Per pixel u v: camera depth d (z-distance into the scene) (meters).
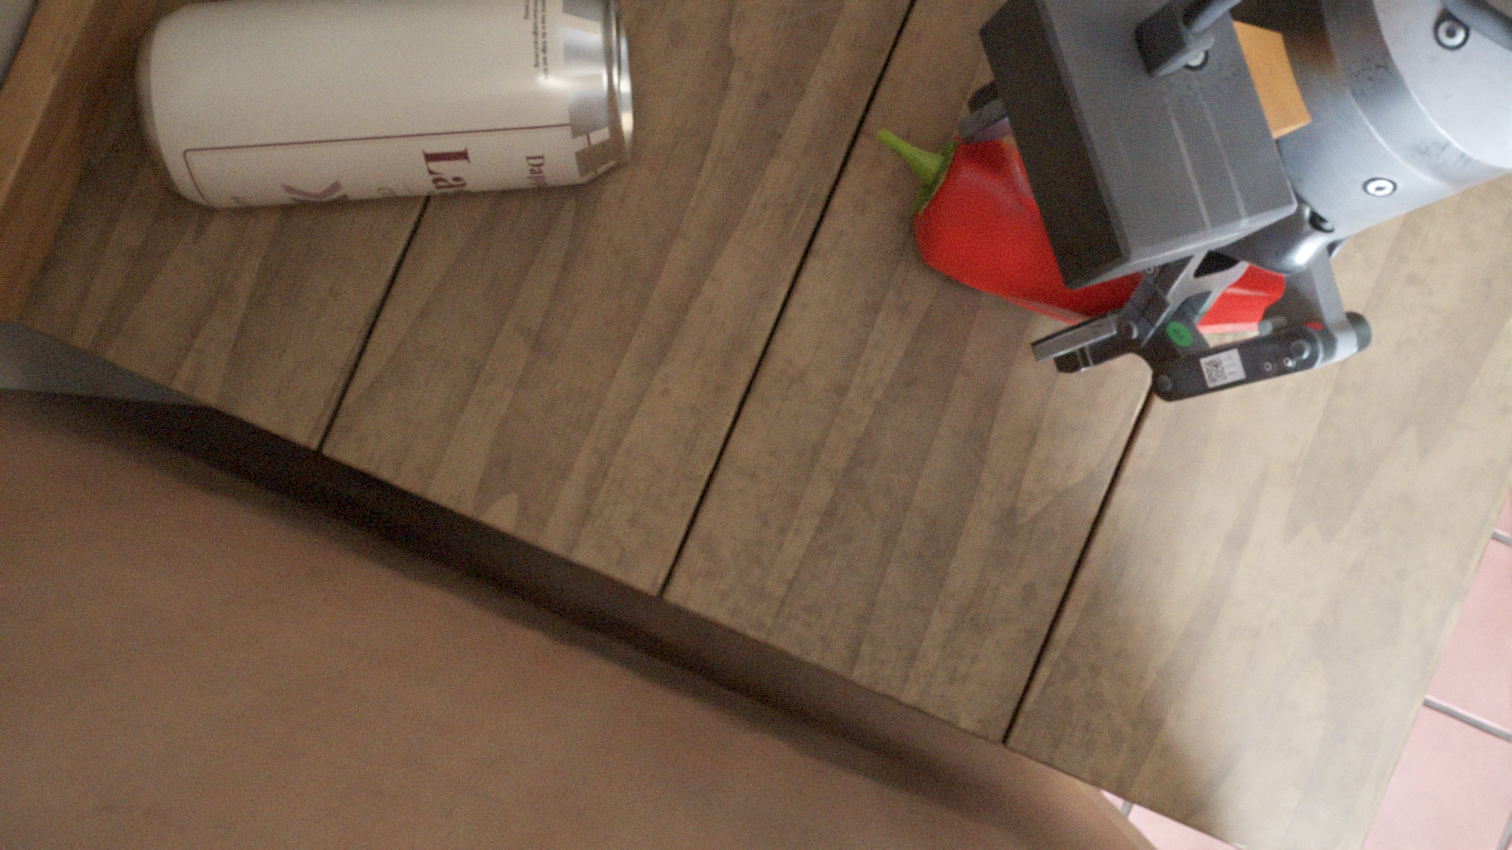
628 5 0.569
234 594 0.434
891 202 0.567
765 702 0.646
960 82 0.569
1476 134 0.377
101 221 0.567
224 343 0.566
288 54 0.503
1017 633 0.563
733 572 0.564
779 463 0.565
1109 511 0.564
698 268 0.567
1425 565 0.564
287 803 0.287
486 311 0.566
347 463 0.565
